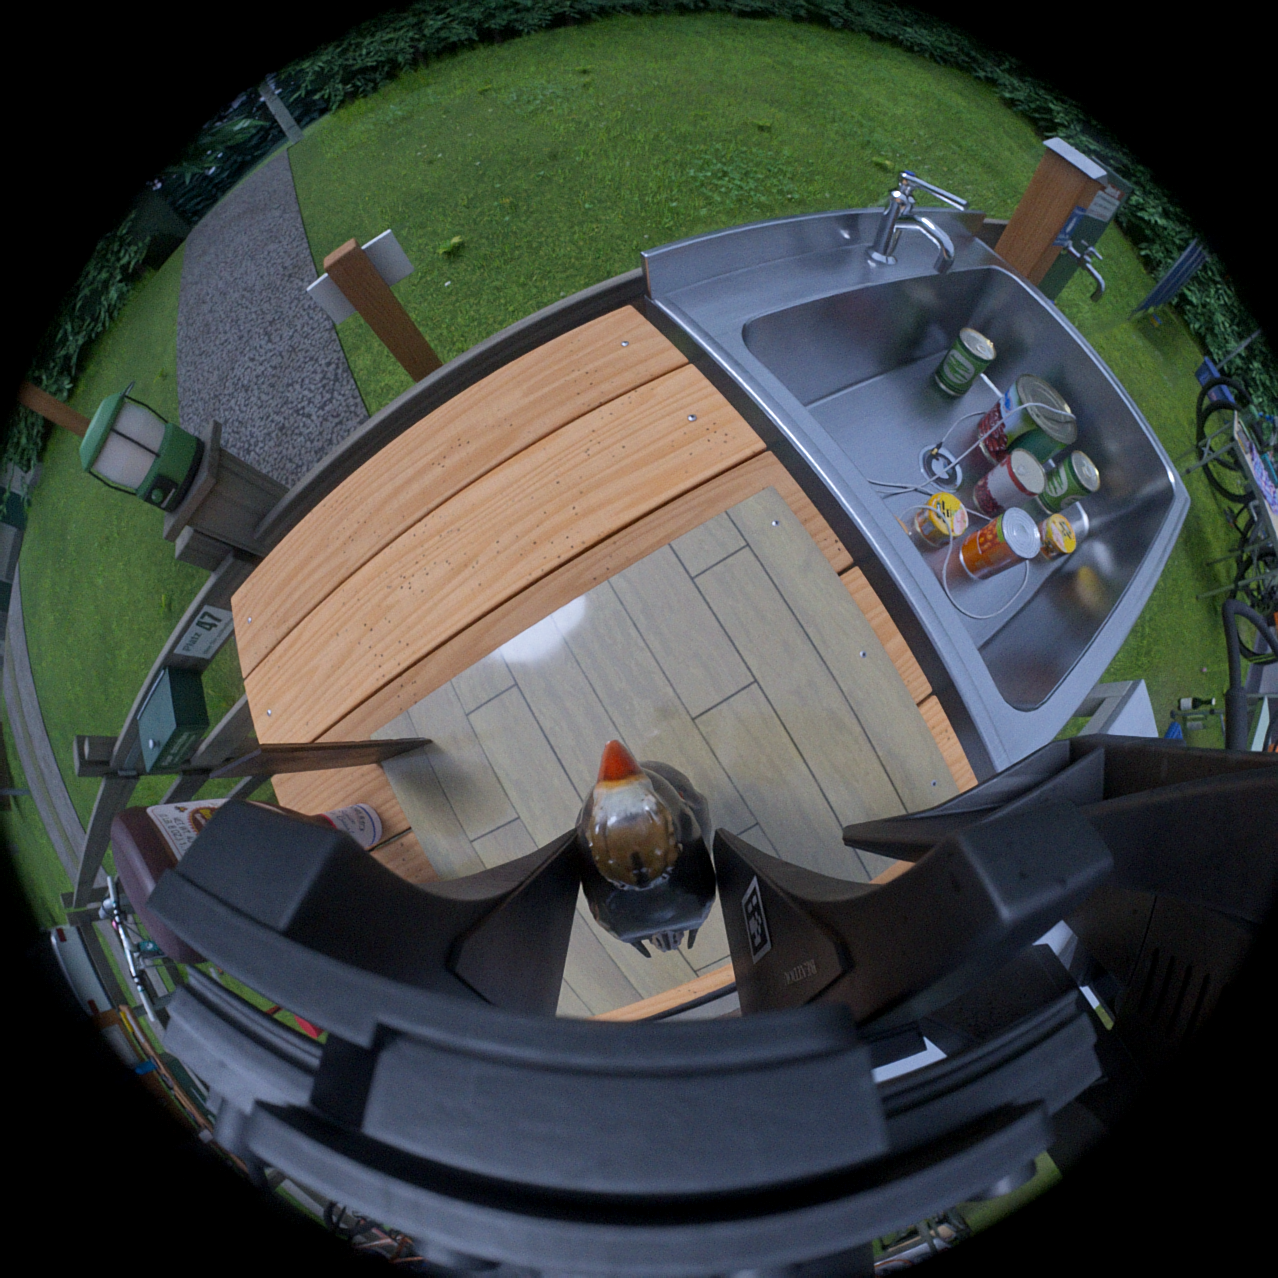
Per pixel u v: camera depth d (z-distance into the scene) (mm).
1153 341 1250
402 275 611
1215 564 973
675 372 354
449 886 60
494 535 340
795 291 363
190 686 486
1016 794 88
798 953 55
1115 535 398
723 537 322
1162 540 278
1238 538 944
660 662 310
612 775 94
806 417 333
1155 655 991
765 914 73
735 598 314
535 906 75
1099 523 473
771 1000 63
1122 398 317
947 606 297
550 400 359
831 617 305
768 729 296
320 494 459
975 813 91
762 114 1025
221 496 348
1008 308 420
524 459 350
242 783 1020
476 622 338
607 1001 268
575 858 115
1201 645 940
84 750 347
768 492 325
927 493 540
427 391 438
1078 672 274
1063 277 513
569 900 105
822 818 282
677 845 89
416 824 304
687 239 315
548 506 340
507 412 362
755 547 319
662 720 304
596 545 339
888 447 556
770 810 287
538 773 304
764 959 70
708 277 370
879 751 286
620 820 85
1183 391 1145
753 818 287
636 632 315
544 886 82
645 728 304
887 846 89
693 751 298
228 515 378
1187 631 965
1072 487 437
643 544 328
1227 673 870
